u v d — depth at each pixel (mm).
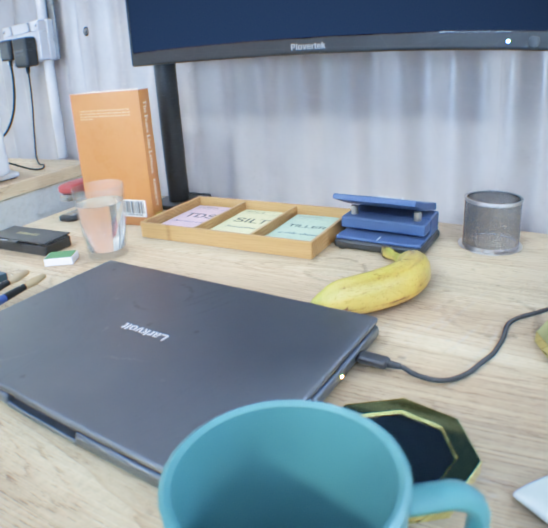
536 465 289
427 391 367
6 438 337
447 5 489
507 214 581
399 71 714
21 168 988
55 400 341
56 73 1020
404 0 507
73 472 307
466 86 672
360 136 769
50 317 458
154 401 337
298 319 432
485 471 289
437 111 698
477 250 607
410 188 759
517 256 588
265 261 618
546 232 685
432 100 693
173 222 750
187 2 625
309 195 851
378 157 758
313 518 220
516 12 461
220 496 202
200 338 412
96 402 338
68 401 339
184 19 635
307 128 812
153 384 355
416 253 524
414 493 171
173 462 173
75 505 281
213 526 201
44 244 671
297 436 206
